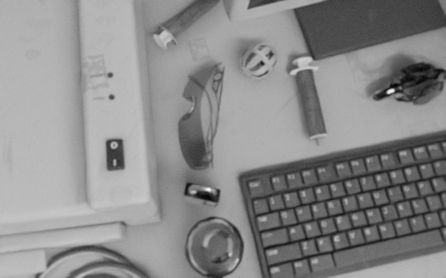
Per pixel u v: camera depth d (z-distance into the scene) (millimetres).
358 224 561
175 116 622
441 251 560
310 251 550
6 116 426
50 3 464
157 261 564
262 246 556
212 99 631
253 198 574
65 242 501
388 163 585
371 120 626
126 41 420
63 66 443
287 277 541
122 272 559
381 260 554
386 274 564
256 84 639
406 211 567
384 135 619
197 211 583
